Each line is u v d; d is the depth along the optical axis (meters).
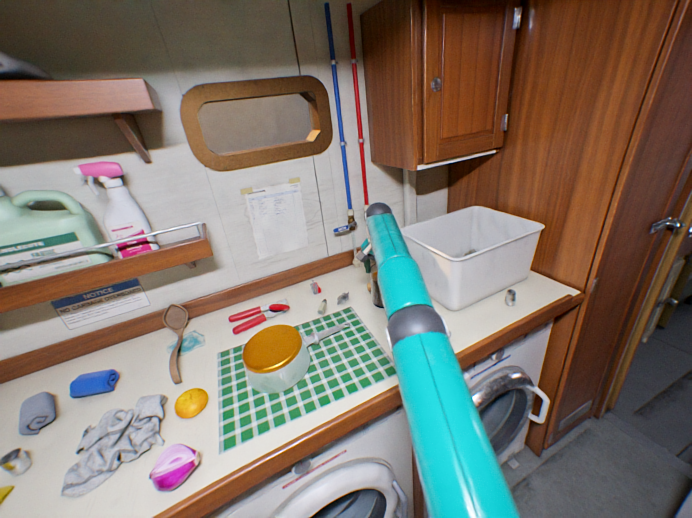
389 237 0.652
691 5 0.645
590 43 0.778
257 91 0.911
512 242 0.916
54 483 0.621
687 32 0.673
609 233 0.862
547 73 0.880
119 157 0.829
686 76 0.745
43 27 0.699
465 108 0.924
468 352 0.760
